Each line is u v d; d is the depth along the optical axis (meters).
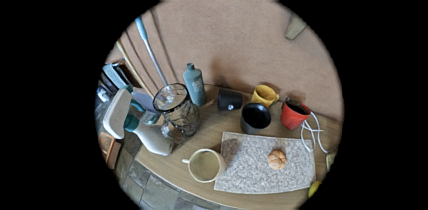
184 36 0.262
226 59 0.306
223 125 0.309
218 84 0.422
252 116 0.298
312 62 0.192
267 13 0.146
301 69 0.230
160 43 0.299
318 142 0.250
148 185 0.686
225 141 0.273
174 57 0.352
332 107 0.265
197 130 0.299
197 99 0.321
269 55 0.243
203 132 0.295
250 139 0.275
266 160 0.235
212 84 0.434
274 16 0.145
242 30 0.208
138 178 0.709
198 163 0.232
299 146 0.249
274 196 0.175
